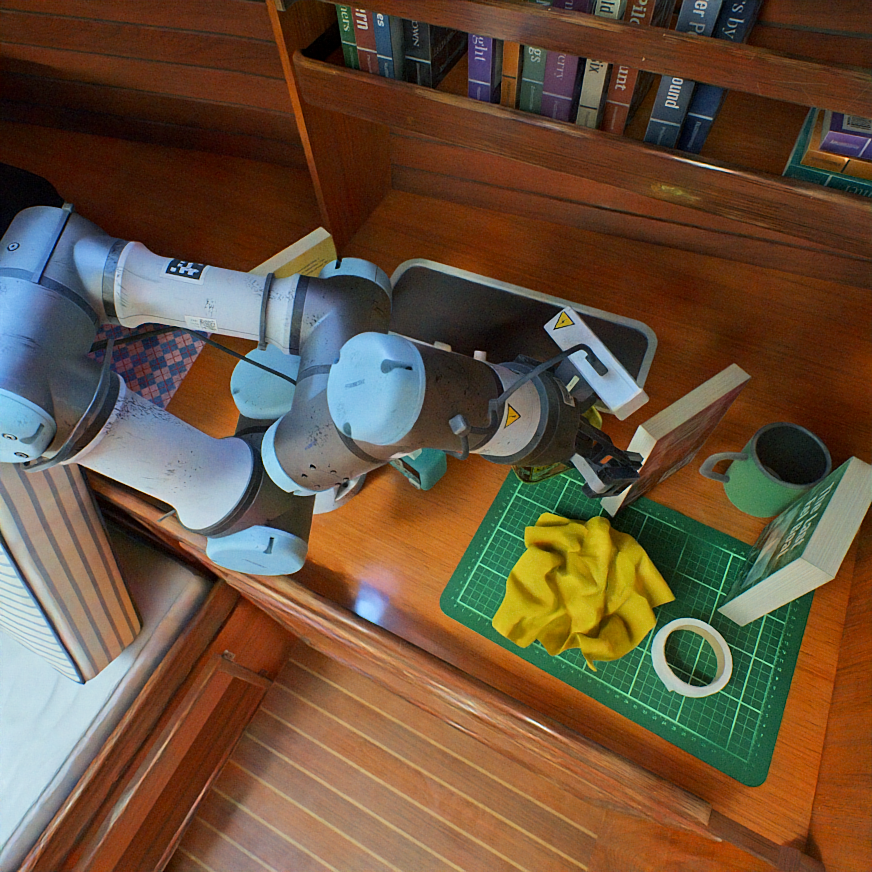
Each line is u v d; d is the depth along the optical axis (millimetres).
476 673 625
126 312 420
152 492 461
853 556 668
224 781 1337
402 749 1352
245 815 1302
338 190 878
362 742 1363
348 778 1328
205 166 1079
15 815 827
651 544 683
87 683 905
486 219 974
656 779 536
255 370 582
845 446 737
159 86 1030
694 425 593
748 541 682
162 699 982
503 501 718
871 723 520
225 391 824
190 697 1046
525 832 1263
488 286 894
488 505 720
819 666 613
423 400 321
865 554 651
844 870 477
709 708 595
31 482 618
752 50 479
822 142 547
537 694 612
